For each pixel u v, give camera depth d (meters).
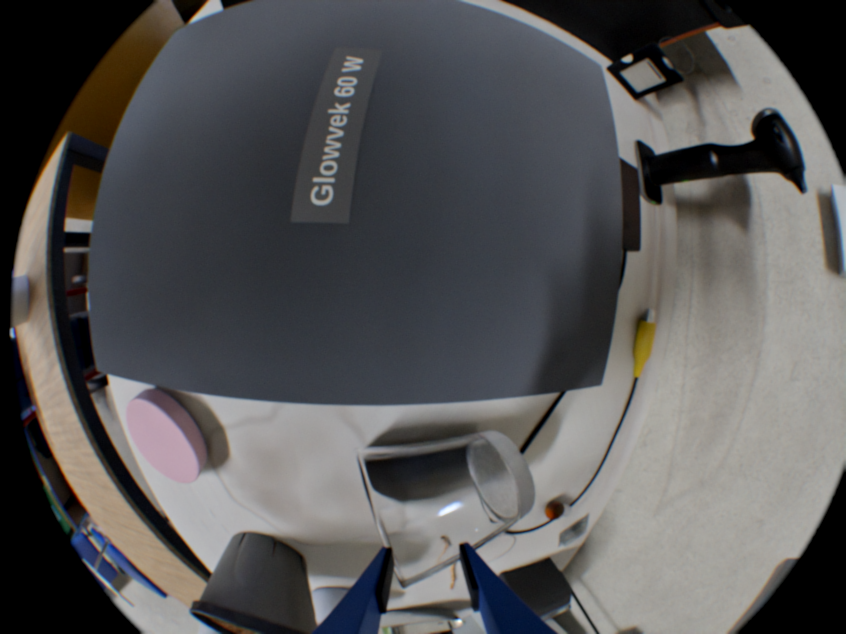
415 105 0.113
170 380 0.100
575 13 0.104
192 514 0.126
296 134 0.100
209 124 0.080
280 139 0.098
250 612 0.063
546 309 0.157
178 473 0.103
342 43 0.090
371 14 0.087
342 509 0.165
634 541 0.233
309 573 0.171
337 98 0.101
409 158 0.119
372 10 0.086
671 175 0.157
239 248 0.104
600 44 0.136
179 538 0.191
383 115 0.110
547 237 0.148
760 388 0.123
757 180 0.102
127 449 0.563
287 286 0.115
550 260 0.151
